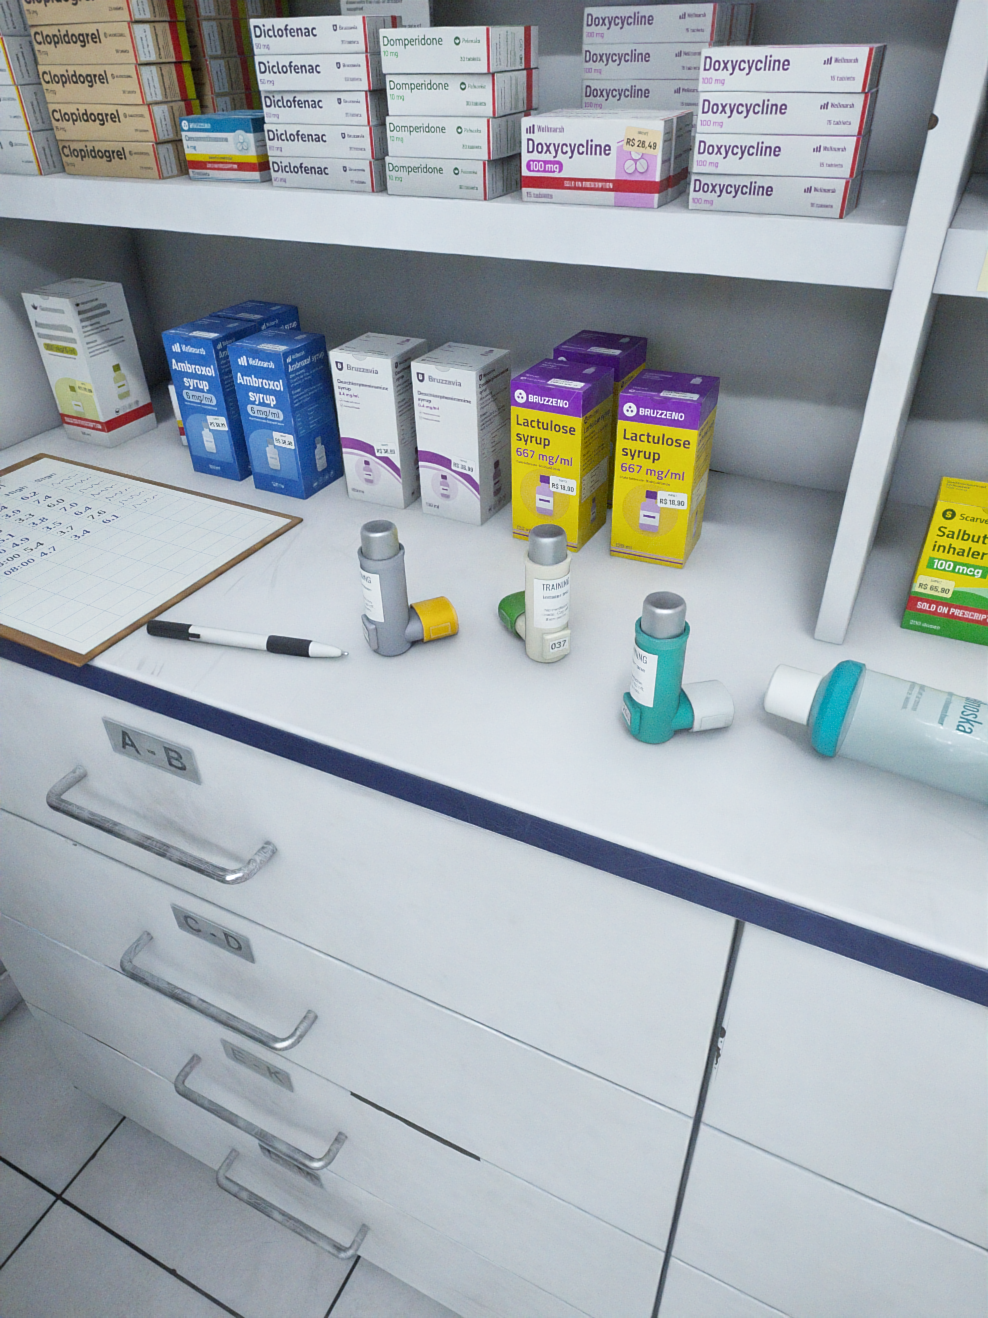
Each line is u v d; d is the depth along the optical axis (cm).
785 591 61.9
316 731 50.7
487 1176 73.9
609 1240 69.9
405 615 55.4
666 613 44.3
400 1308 108.1
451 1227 84.0
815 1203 54.0
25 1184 120.8
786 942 42.9
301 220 58.3
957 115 39.8
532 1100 63.2
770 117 46.0
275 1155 96.1
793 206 47.7
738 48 45.1
